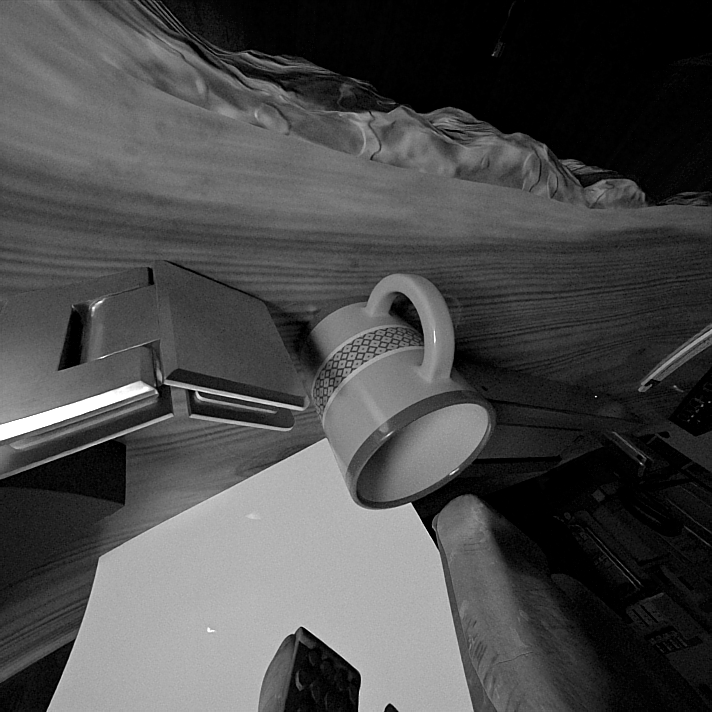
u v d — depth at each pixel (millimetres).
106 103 148
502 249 286
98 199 163
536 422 371
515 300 333
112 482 224
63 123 148
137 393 126
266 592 268
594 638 56
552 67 1045
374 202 218
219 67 161
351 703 92
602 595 718
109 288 171
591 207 299
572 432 441
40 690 1903
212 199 181
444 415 246
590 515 5388
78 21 140
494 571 62
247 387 147
